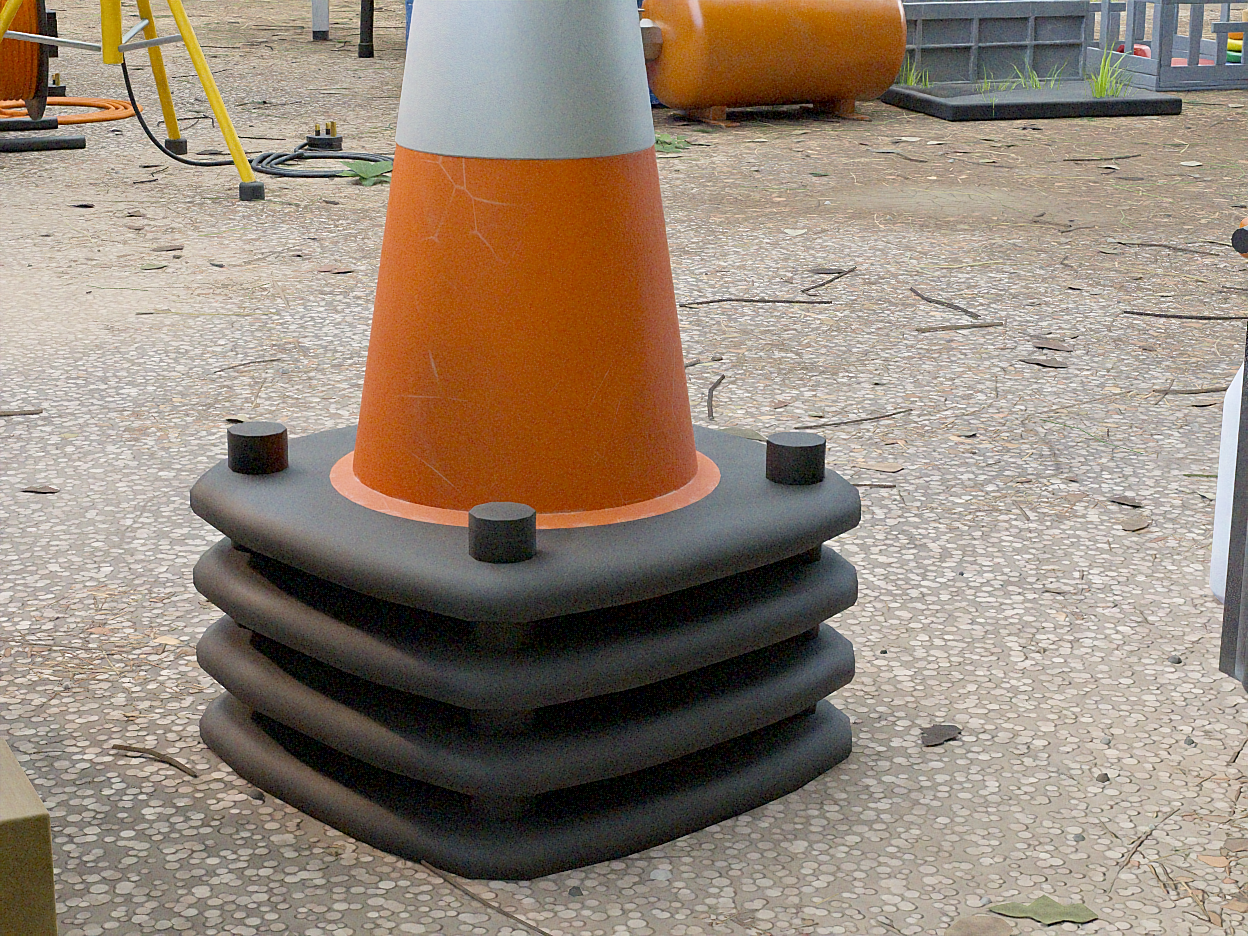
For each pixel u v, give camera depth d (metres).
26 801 0.947
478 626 1.118
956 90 4.128
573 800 1.167
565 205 1.155
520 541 1.106
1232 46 4.545
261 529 1.184
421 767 1.130
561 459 1.169
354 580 1.132
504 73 1.143
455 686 1.106
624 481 1.185
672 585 1.135
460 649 1.120
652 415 1.195
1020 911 1.101
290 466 1.264
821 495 1.226
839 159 3.483
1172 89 4.432
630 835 1.154
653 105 4.065
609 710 1.165
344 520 1.170
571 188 1.155
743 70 3.805
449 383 1.169
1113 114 4.037
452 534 1.149
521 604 1.091
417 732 1.139
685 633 1.158
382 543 1.134
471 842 1.130
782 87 3.869
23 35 3.129
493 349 1.160
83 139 3.517
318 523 1.164
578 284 1.162
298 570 1.232
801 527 1.197
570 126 1.150
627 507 1.185
